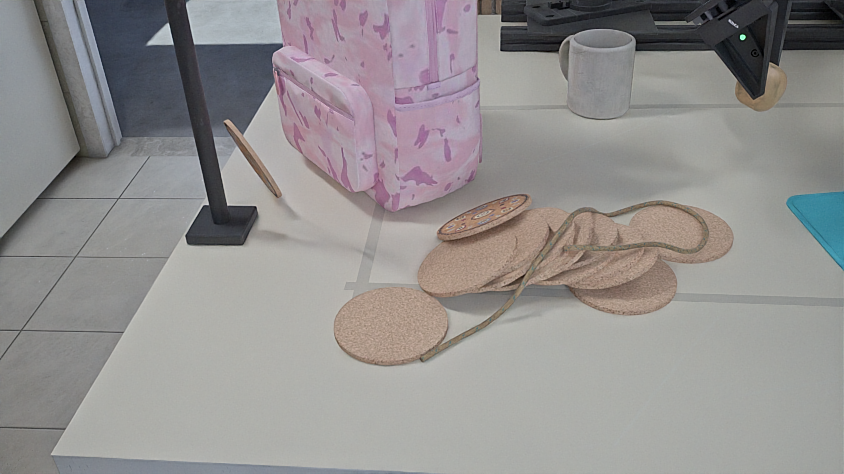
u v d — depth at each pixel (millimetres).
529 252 715
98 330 2088
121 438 611
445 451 588
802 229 806
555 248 720
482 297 736
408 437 601
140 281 2259
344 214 863
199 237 819
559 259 713
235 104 3228
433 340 681
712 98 1066
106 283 2257
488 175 920
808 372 640
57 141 2699
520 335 690
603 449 584
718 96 1071
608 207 854
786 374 639
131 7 4325
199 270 788
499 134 1004
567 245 722
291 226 848
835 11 1227
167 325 720
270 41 3809
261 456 591
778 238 795
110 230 2485
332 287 757
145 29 4021
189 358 683
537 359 665
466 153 821
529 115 1046
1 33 2386
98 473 607
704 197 863
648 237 756
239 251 813
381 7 724
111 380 664
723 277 746
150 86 3415
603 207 854
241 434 610
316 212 869
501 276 713
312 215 864
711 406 614
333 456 588
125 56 3721
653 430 597
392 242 815
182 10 712
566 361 662
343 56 804
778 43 825
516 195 819
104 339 2057
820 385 628
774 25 777
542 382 643
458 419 613
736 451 578
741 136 975
